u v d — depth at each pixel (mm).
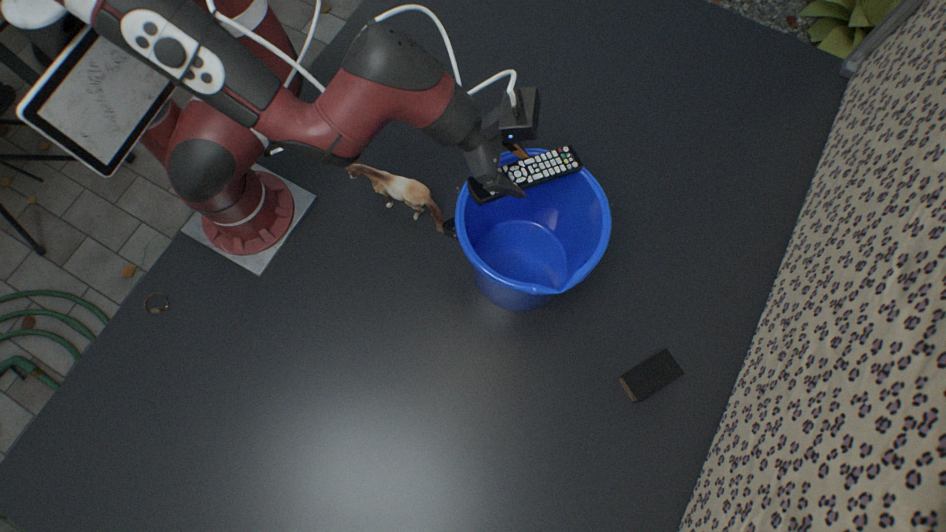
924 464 517
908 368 606
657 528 959
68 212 1935
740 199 1176
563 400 1033
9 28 2217
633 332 1078
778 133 1233
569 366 1055
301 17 2232
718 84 1277
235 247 1103
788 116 1248
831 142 1191
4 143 2031
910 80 963
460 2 1356
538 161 827
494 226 1143
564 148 842
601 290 1106
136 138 746
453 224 1025
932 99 853
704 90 1271
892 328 669
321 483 983
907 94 947
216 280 1111
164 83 755
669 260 1129
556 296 1102
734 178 1193
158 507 967
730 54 1307
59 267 1865
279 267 1121
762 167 1203
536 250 1127
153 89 740
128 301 1095
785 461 747
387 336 1073
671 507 971
